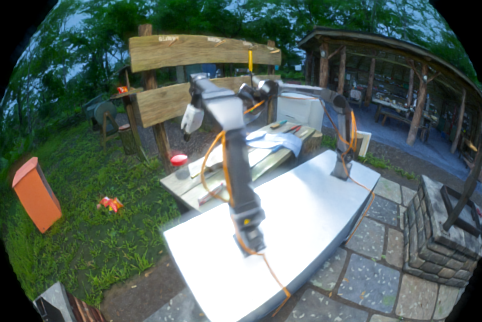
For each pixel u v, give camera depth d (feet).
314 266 2.707
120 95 5.088
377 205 4.736
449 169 6.219
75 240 3.521
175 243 1.636
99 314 1.812
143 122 2.265
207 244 1.643
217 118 1.173
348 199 2.103
